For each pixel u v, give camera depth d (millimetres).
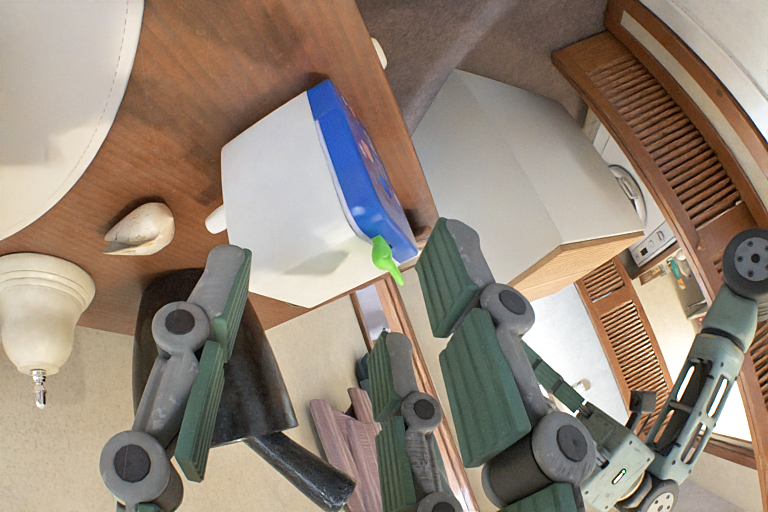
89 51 93
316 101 156
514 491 57
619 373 1942
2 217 129
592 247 1036
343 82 174
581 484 256
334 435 680
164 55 118
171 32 110
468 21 999
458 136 1225
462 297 84
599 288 2125
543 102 1427
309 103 158
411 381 122
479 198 1182
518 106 1254
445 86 1239
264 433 234
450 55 1123
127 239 184
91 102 114
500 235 1120
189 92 141
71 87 101
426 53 1087
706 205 872
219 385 80
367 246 151
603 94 1082
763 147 616
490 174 1121
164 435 59
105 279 240
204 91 145
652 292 2178
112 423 299
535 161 1070
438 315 93
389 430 107
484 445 62
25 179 122
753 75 553
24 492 157
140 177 172
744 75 580
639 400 298
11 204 127
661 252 1776
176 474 58
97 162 147
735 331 271
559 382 330
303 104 159
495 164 1095
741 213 801
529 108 1299
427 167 1410
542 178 1032
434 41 1047
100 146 139
